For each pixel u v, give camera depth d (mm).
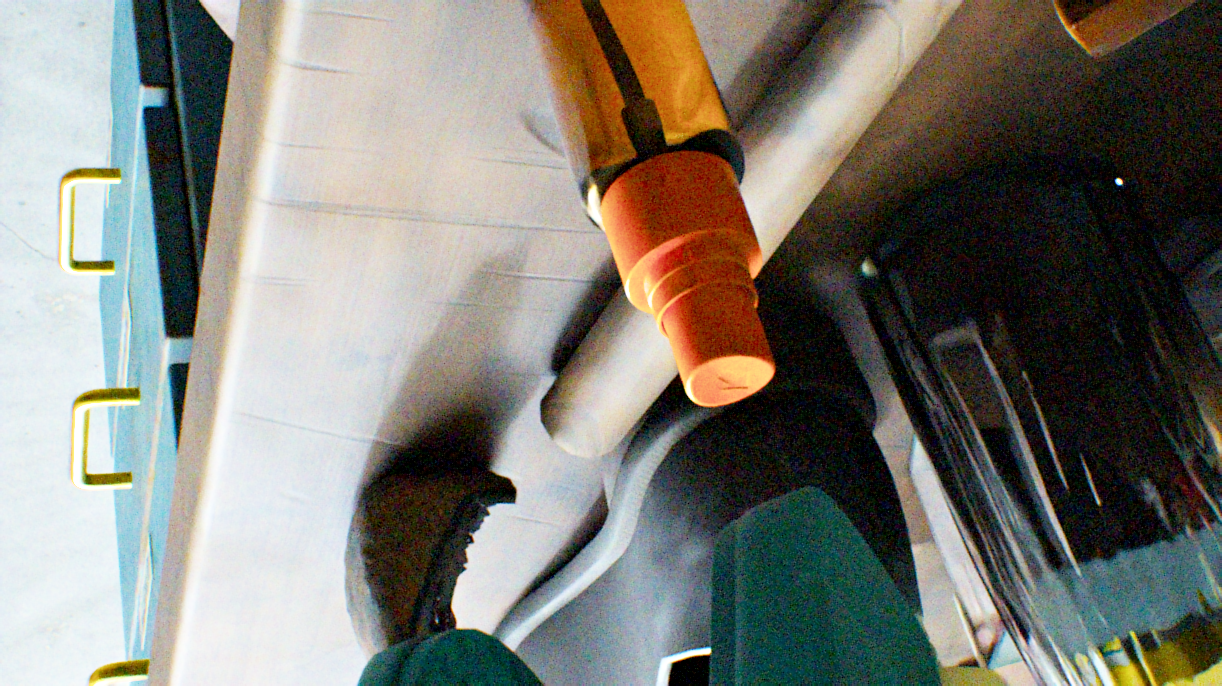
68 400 1432
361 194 337
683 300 242
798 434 393
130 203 896
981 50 349
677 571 405
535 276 380
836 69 310
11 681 1893
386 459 436
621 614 475
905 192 389
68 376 1401
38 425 1453
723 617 149
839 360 414
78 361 1385
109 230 1070
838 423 400
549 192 353
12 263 1254
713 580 153
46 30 1062
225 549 457
